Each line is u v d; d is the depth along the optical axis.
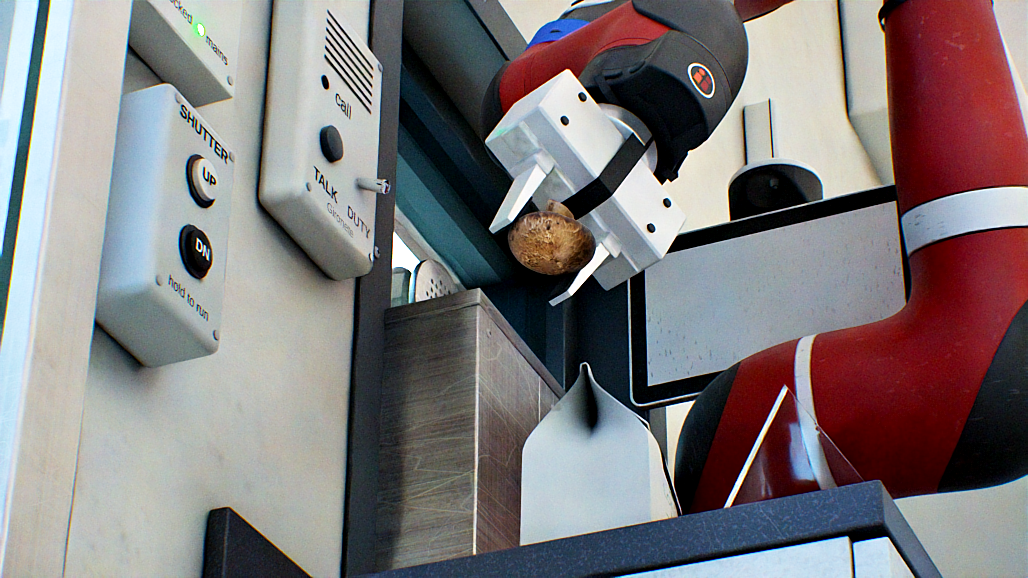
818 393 1.738
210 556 1.343
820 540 1.199
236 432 1.418
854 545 1.190
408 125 2.117
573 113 1.370
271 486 1.446
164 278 1.268
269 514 1.436
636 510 1.325
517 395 1.657
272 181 1.505
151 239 1.268
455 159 2.107
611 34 1.484
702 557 1.217
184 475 1.347
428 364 1.616
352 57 1.617
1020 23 4.026
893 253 1.916
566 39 1.552
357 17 1.733
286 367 1.500
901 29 1.776
